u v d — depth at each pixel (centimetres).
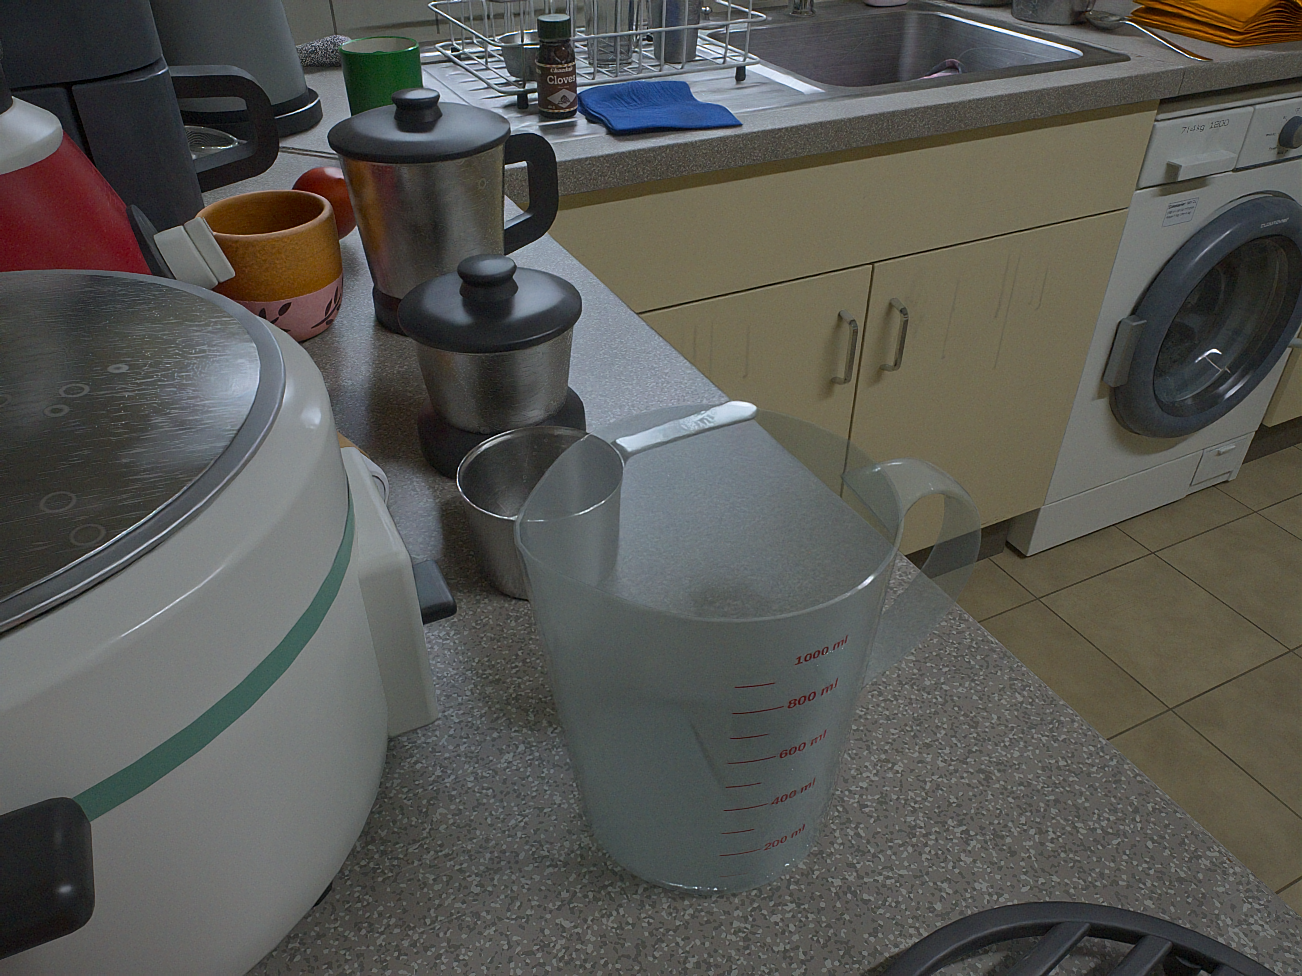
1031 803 38.3
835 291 130.6
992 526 187.5
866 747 40.5
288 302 65.6
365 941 33.8
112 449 26.1
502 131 64.9
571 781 39.2
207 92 75.1
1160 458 192.5
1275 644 173.3
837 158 119.4
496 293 52.4
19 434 26.1
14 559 22.7
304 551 28.0
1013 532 192.0
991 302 145.2
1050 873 35.9
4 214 46.3
